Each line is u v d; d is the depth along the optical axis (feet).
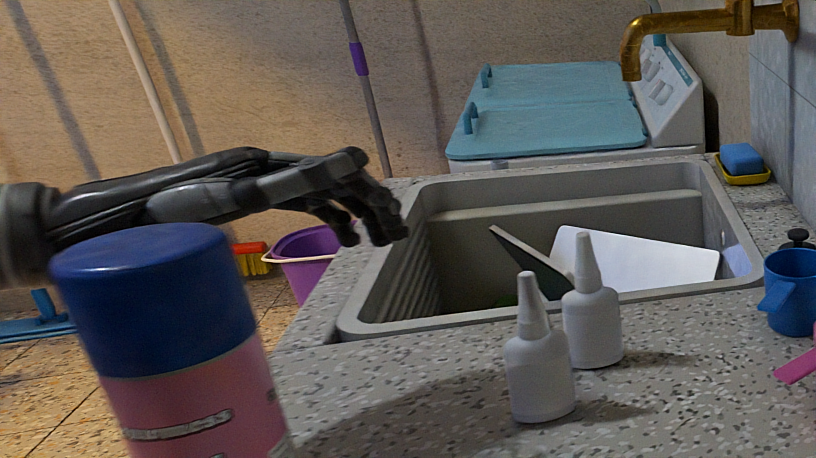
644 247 3.408
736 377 2.062
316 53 8.077
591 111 5.454
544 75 6.535
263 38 7.934
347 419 1.948
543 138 4.809
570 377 1.901
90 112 7.889
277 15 7.885
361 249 2.856
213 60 7.920
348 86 8.253
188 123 8.083
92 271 1.136
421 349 2.226
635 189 3.707
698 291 2.498
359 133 8.449
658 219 3.693
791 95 3.060
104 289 1.140
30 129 7.852
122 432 1.249
